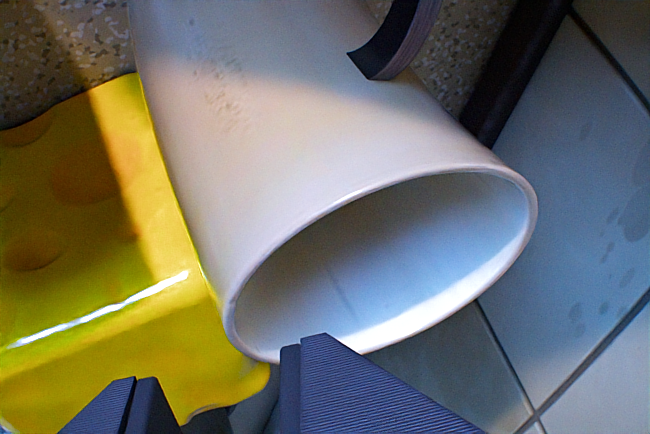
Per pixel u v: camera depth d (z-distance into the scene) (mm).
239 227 170
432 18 168
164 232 260
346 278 234
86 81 298
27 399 265
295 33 195
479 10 343
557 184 350
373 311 226
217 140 185
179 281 250
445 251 223
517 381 392
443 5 334
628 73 303
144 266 254
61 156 284
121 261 256
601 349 337
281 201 163
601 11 311
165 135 208
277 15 200
